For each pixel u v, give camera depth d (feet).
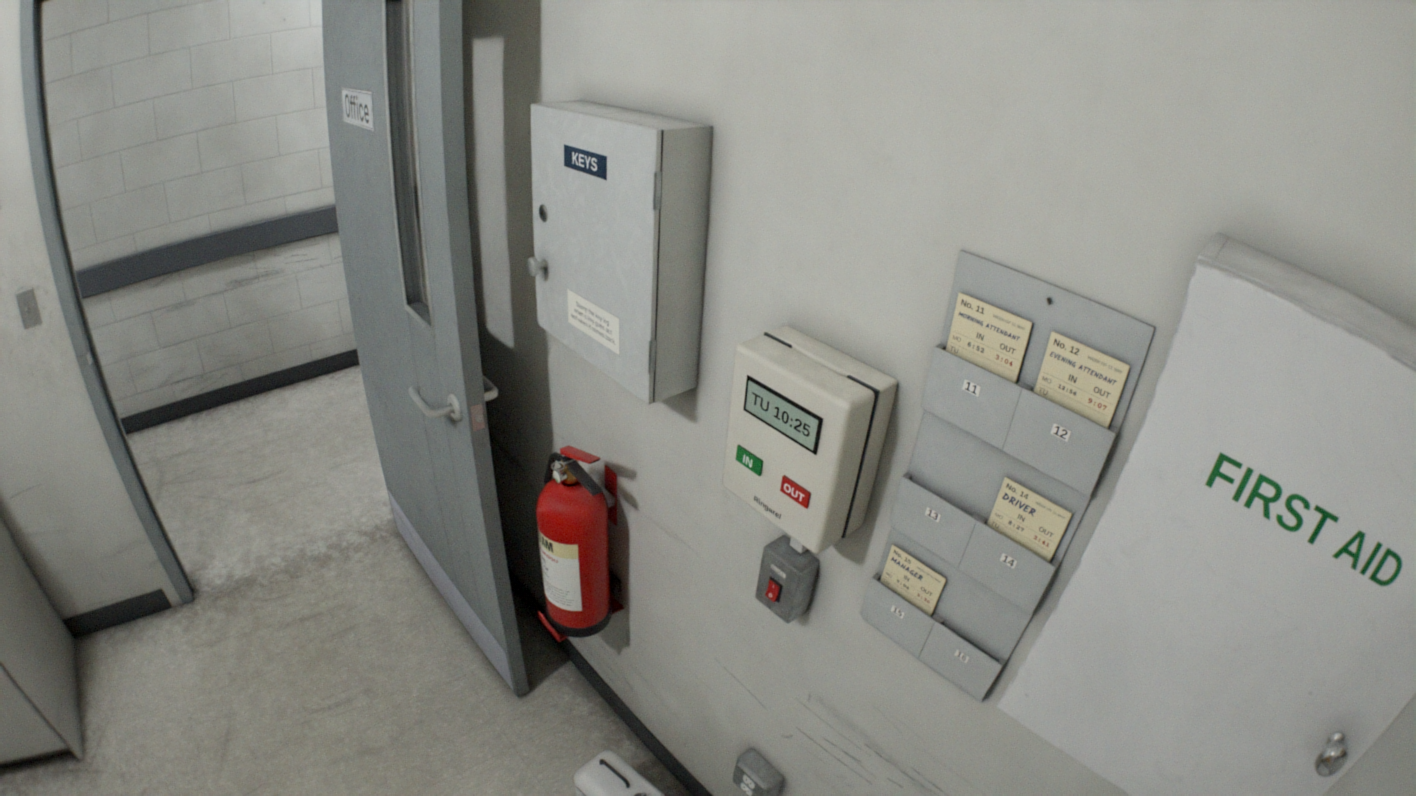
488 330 5.624
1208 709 1.163
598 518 4.237
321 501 8.224
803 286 2.717
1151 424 1.265
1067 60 1.609
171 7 7.241
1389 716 0.652
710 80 2.814
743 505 3.413
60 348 4.583
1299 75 1.049
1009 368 2.020
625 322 3.264
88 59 6.656
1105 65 1.519
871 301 2.460
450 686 5.908
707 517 3.706
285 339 10.522
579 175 3.260
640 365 3.255
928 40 1.959
